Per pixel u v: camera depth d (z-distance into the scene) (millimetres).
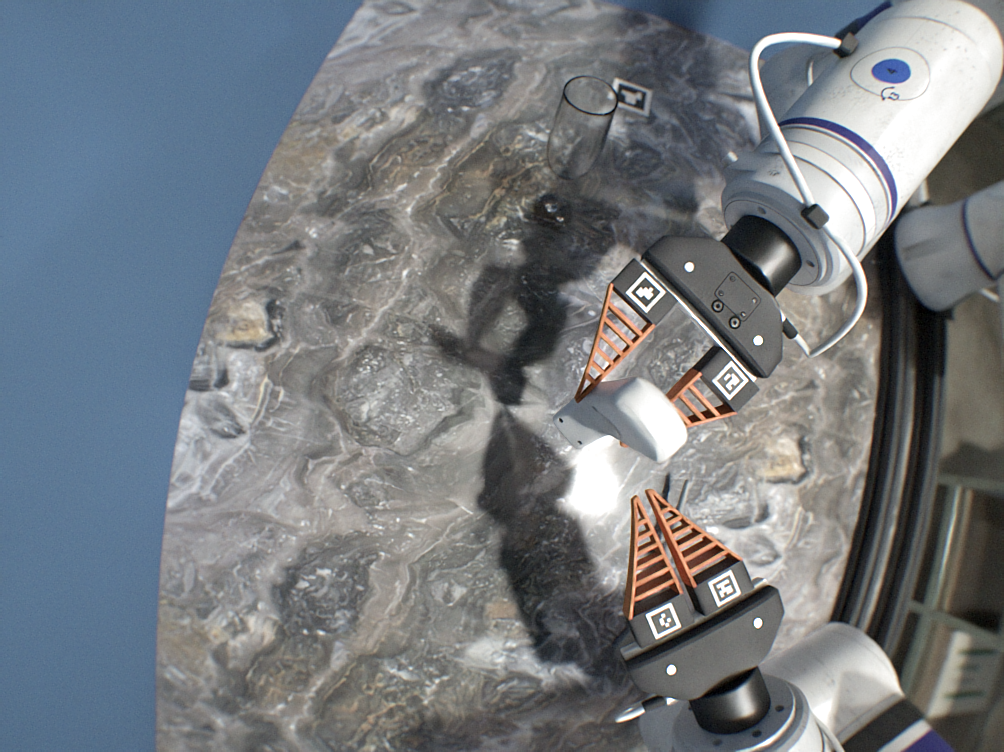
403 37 511
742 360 207
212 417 455
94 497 315
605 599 444
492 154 491
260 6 332
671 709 276
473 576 445
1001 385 1220
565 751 422
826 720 202
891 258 469
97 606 317
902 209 456
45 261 219
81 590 296
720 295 194
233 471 449
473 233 480
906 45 113
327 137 491
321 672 428
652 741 268
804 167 148
